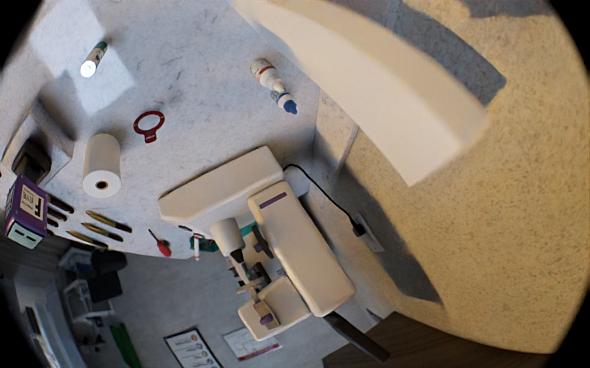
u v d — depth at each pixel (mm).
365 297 949
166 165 260
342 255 939
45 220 63
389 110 59
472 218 166
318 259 288
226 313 1321
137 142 195
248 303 278
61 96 77
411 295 403
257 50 193
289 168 515
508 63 61
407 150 71
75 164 139
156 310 1285
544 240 64
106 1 50
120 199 242
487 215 142
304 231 306
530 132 68
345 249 819
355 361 403
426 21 106
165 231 416
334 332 1244
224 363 1120
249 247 942
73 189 156
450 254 223
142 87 147
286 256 287
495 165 116
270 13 74
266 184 332
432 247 263
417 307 393
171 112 197
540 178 67
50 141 78
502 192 116
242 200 333
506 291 117
